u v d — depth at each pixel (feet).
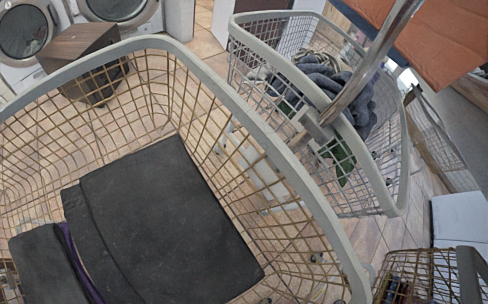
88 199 0.823
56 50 2.475
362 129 0.751
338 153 0.996
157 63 4.163
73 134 3.025
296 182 0.439
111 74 3.380
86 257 0.634
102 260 0.636
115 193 0.852
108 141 2.941
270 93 1.317
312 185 0.389
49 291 0.438
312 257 1.470
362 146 0.438
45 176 2.494
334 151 1.084
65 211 0.792
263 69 1.419
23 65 3.092
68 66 0.736
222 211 0.813
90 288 0.576
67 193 0.855
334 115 0.514
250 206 2.244
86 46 2.420
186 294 0.525
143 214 0.782
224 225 0.754
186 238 0.708
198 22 5.568
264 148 0.540
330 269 1.184
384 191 0.283
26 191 2.267
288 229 1.935
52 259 0.615
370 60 0.268
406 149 0.350
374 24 0.455
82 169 2.622
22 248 0.570
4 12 1.808
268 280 1.465
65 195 0.845
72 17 3.251
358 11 0.546
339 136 0.990
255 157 0.626
